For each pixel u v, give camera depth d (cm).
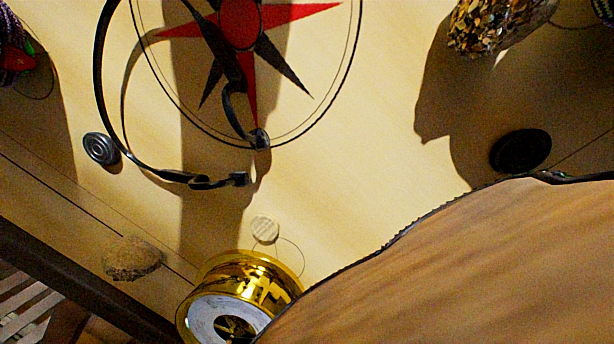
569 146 13.4
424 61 12.8
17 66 15.4
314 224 18.8
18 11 15.5
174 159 18.4
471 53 11.0
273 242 20.5
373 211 17.3
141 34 14.8
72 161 20.4
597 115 12.6
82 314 37.6
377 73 13.4
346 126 14.9
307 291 5.5
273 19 13.1
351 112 14.5
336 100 14.4
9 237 24.6
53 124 19.0
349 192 17.0
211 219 20.6
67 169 20.9
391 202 16.8
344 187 16.9
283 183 17.6
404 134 14.6
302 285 22.0
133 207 21.6
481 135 13.9
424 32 12.2
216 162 17.9
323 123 15.1
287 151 16.4
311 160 16.4
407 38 12.4
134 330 28.1
